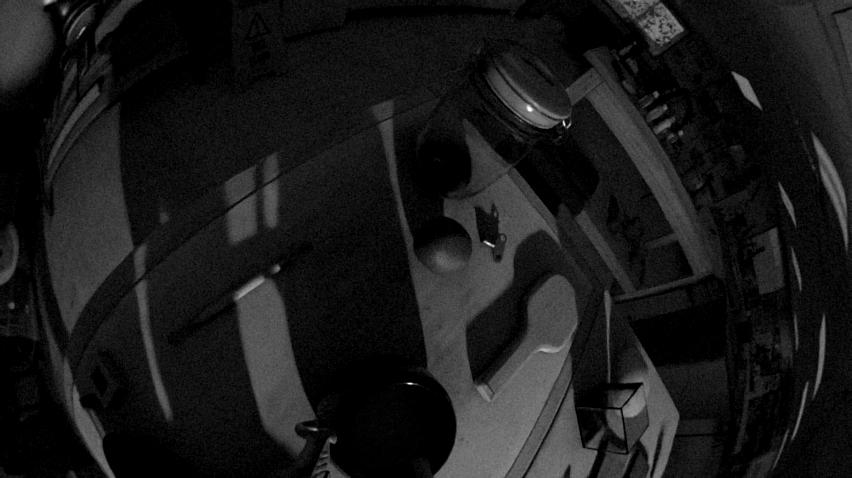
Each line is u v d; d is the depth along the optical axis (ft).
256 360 0.630
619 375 1.275
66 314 1.101
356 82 4.552
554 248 1.384
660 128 3.519
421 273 0.967
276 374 0.644
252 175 0.776
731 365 3.018
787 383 9.305
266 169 0.806
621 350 1.426
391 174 1.039
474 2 7.345
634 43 7.651
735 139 12.723
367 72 4.764
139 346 0.456
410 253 0.971
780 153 7.178
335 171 0.927
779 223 12.838
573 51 13.166
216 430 0.504
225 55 3.373
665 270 9.183
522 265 1.224
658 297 8.071
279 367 0.655
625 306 6.623
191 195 2.700
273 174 0.814
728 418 2.501
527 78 0.644
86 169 1.711
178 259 0.591
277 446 0.571
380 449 0.670
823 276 3.543
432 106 1.283
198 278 0.611
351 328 0.791
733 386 2.982
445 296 0.984
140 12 1.603
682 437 6.932
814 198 3.795
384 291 0.881
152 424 0.396
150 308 0.508
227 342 0.604
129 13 1.249
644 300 7.375
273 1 2.686
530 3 10.376
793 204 7.599
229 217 0.703
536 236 1.339
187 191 2.681
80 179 1.616
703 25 8.316
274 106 3.621
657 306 7.832
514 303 1.133
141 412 0.387
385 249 0.929
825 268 3.245
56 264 1.058
